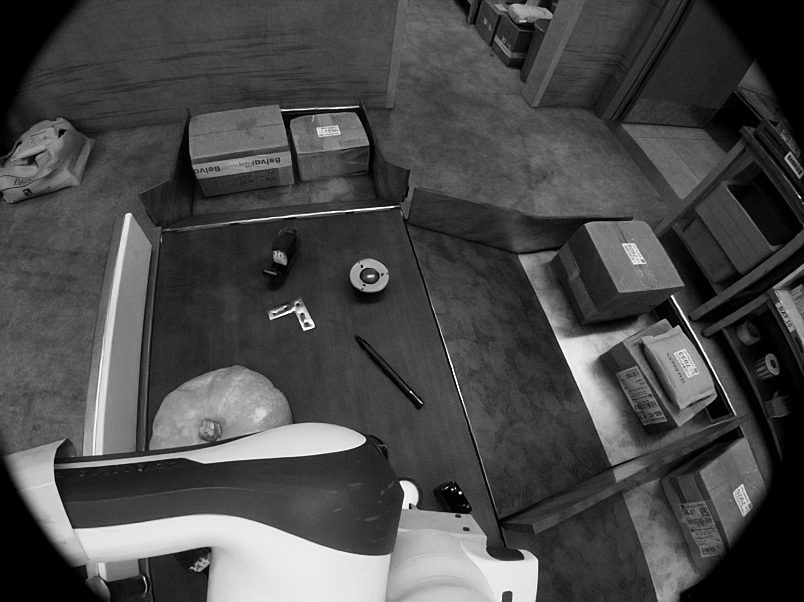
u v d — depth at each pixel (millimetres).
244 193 959
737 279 1645
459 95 2445
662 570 615
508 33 2629
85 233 1554
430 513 351
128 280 532
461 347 648
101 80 1665
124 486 130
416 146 2108
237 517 146
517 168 2119
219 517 143
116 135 1897
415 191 682
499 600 247
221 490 145
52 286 1403
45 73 1511
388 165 847
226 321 595
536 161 2177
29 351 1253
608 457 727
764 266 1316
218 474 150
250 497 148
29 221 1548
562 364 812
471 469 524
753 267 1389
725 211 1469
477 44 2899
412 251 713
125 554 122
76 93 1671
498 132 2279
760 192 1501
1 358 1216
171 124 1983
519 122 2369
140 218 1631
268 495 150
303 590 146
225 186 926
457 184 1986
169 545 132
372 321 627
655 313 927
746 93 2510
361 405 553
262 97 2010
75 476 128
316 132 971
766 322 1633
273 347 583
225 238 677
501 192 1996
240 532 145
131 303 532
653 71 2209
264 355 574
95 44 1507
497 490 524
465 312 709
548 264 971
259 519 147
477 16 2995
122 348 485
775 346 1555
